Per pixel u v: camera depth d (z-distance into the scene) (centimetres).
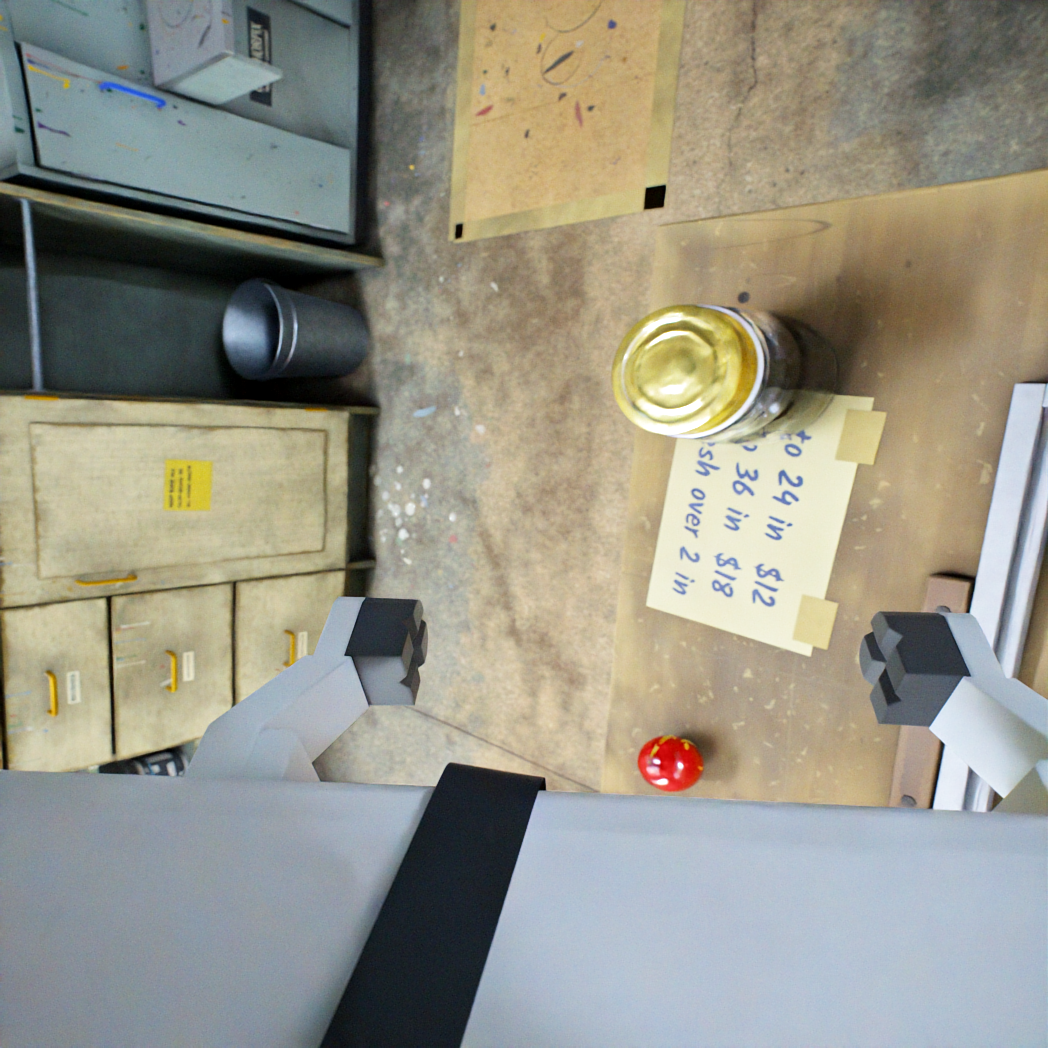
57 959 9.3
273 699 13.0
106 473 167.6
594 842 10.1
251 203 181.4
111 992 9.0
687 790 53.3
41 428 157.9
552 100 164.0
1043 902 9.4
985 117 114.2
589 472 167.4
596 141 157.9
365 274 210.9
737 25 136.7
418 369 200.7
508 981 8.9
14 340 206.6
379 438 214.4
